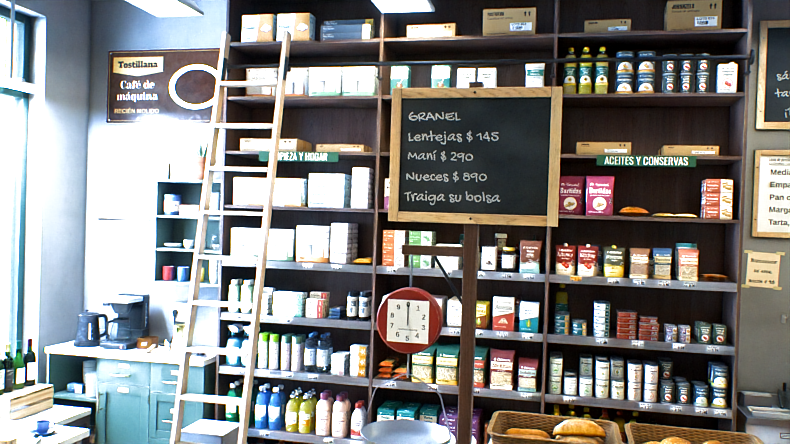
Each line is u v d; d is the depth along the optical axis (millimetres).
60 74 4842
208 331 4930
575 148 4343
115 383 4622
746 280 4138
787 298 4090
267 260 4443
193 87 4937
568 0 4348
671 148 3911
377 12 4625
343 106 4623
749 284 4134
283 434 4416
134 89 5043
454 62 4069
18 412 4316
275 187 4439
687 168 4197
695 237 4189
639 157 3923
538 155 2055
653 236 4243
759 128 4099
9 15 4537
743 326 4145
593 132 4318
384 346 4547
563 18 4355
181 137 4969
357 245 4560
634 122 4264
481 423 4297
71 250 5012
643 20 4249
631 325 3958
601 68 3986
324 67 4360
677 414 4217
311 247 4433
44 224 4744
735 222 3817
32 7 4571
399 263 4260
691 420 4200
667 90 3908
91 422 5132
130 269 5068
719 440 2329
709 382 3970
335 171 4697
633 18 4262
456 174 2110
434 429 2271
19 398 4321
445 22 4523
